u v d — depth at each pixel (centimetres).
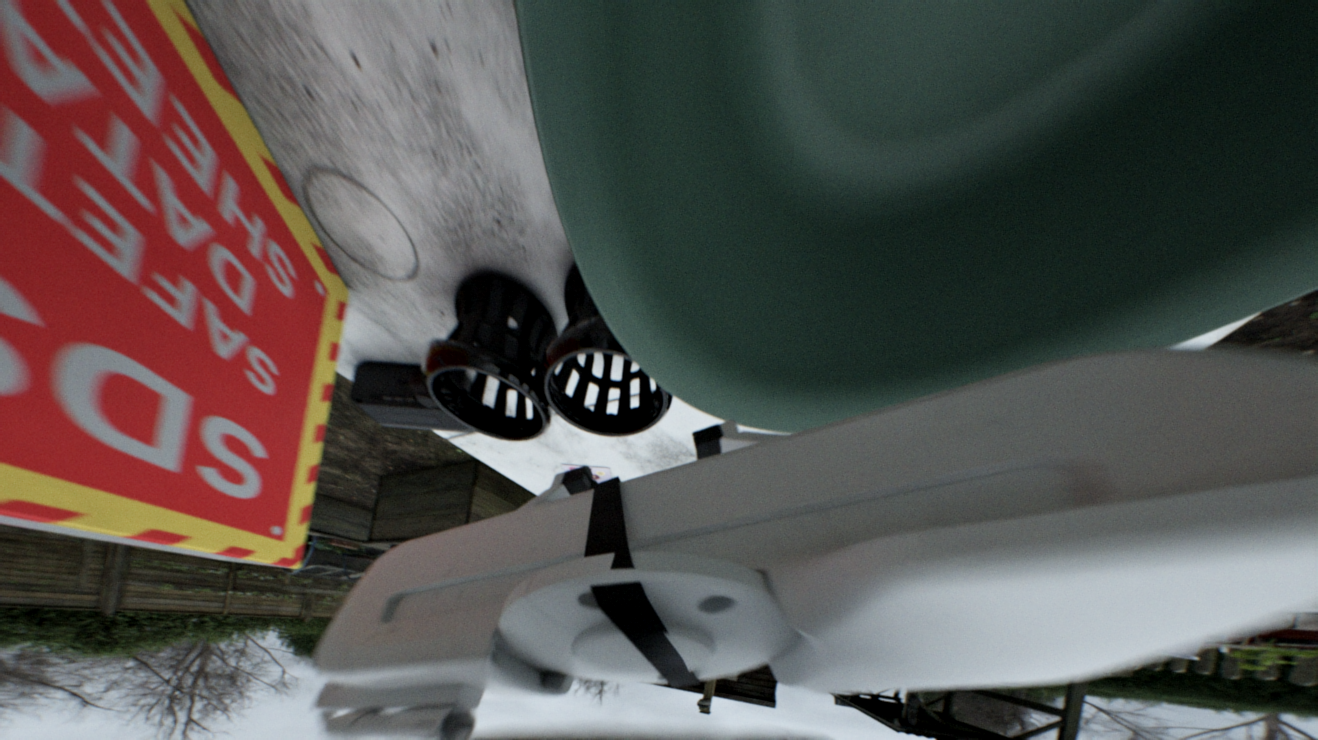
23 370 11.5
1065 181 14.3
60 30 11.0
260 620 561.7
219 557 25.1
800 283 18.3
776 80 14.0
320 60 15.1
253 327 19.3
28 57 10.5
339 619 9.4
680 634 5.8
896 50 13.1
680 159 13.2
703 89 12.8
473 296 25.6
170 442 16.2
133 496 15.2
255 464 21.0
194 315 16.2
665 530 6.9
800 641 6.3
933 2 12.0
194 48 14.4
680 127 12.6
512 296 24.1
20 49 10.3
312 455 25.8
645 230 13.2
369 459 191.9
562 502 9.4
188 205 15.2
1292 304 66.7
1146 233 12.9
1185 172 12.2
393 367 34.0
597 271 12.9
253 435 20.5
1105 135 13.4
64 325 12.2
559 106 8.9
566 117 9.1
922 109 14.4
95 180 12.3
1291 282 11.0
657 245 14.0
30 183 10.9
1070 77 13.2
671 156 12.8
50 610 413.9
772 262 17.7
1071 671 5.4
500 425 32.0
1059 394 5.5
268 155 18.3
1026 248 15.3
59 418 12.5
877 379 18.8
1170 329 12.9
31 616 404.7
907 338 18.0
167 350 15.4
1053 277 14.8
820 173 16.5
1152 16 11.8
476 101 15.9
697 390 19.1
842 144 15.7
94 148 12.2
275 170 18.9
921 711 458.3
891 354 18.4
